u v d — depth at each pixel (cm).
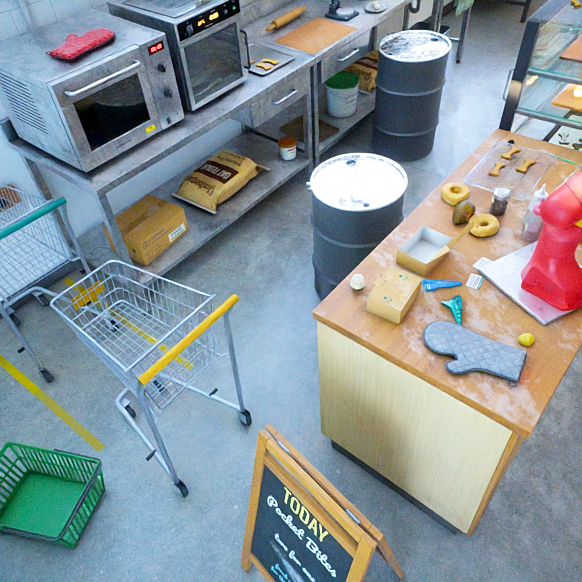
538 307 177.6
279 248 341.7
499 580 206.8
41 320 309.7
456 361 163.4
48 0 260.7
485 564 210.5
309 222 358.1
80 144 235.9
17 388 278.3
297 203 373.2
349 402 206.5
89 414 265.1
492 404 155.6
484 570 209.2
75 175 248.5
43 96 225.1
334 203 254.4
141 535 224.4
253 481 180.9
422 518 222.8
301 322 297.8
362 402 199.9
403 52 360.9
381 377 180.9
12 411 269.1
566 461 236.7
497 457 166.0
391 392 182.5
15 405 271.4
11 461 236.0
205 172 341.3
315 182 267.0
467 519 201.7
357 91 430.7
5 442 257.7
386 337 174.1
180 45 257.5
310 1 382.2
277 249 341.2
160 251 308.2
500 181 228.1
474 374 162.8
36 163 289.3
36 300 321.0
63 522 229.7
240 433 252.9
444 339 169.0
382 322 178.5
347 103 396.5
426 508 220.6
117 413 264.5
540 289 181.2
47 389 276.8
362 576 151.2
